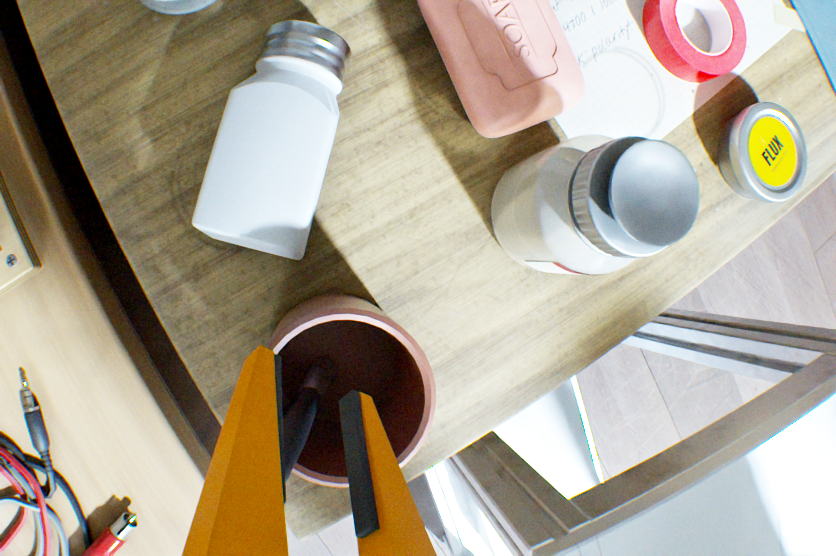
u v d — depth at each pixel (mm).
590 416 1142
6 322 240
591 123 298
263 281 265
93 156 252
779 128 297
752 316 1229
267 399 97
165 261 257
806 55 334
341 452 217
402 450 197
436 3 261
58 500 240
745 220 316
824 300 1279
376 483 102
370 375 266
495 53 261
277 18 271
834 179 1303
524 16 265
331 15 276
